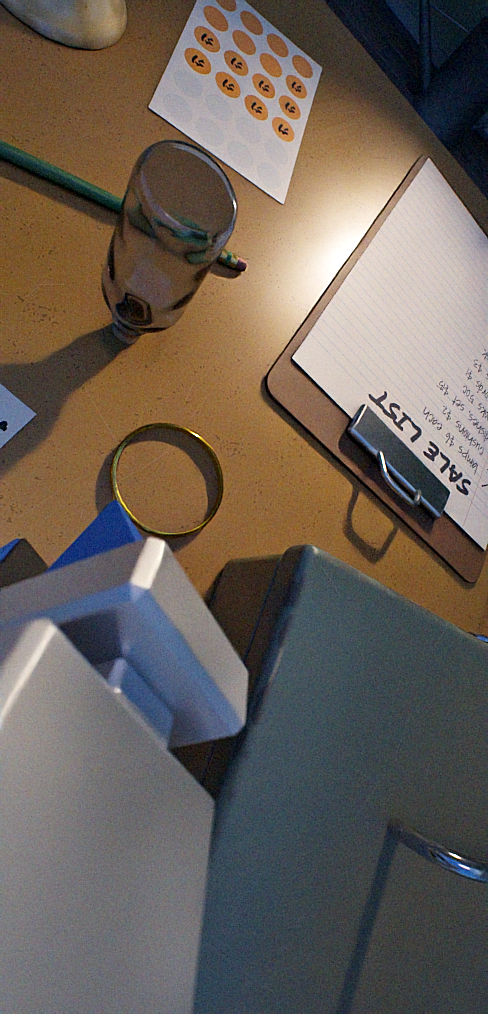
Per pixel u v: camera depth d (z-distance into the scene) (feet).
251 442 0.878
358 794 0.568
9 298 0.701
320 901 0.523
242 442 0.869
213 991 0.452
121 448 0.736
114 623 0.172
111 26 0.824
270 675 0.534
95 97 0.818
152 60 0.889
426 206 1.242
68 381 0.728
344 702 0.576
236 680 0.217
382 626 0.624
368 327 1.061
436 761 0.639
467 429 1.190
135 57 0.871
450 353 1.201
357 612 0.606
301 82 1.086
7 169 0.725
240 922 0.475
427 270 1.203
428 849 0.528
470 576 1.121
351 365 1.016
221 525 0.824
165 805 0.167
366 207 1.140
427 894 0.600
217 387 0.858
